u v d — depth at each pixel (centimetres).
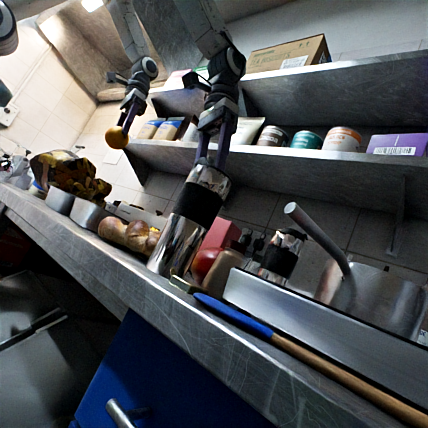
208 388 26.2
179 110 151.6
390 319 39.6
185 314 27.0
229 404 24.5
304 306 32.4
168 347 30.5
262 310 35.8
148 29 157.0
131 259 46.2
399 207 68.9
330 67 85.0
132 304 31.5
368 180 72.5
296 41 102.5
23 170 151.0
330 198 92.6
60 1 72.4
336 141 78.4
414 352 25.2
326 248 41.6
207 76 137.9
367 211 88.6
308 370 23.0
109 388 32.5
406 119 89.5
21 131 225.4
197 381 27.1
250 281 37.7
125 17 77.3
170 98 144.0
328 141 80.5
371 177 70.6
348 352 28.6
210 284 45.9
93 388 33.9
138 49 80.0
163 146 118.9
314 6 148.7
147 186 161.8
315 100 99.7
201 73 142.4
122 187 176.7
